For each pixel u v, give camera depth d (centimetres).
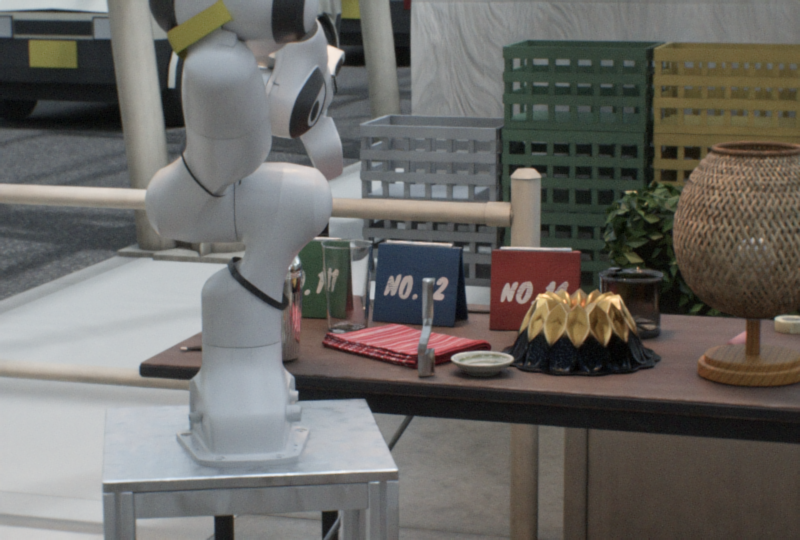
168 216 272.9
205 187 266.9
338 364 316.2
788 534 399.8
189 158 266.5
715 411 291.9
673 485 405.1
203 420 275.7
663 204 405.4
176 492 263.5
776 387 299.7
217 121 256.1
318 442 280.1
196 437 279.3
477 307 360.0
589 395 297.3
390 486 267.0
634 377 306.5
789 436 290.6
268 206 271.7
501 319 340.3
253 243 273.4
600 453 408.6
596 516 411.1
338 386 309.0
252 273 273.4
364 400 303.6
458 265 343.4
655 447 404.9
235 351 275.4
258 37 254.9
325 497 266.3
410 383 305.5
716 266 295.2
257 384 273.8
